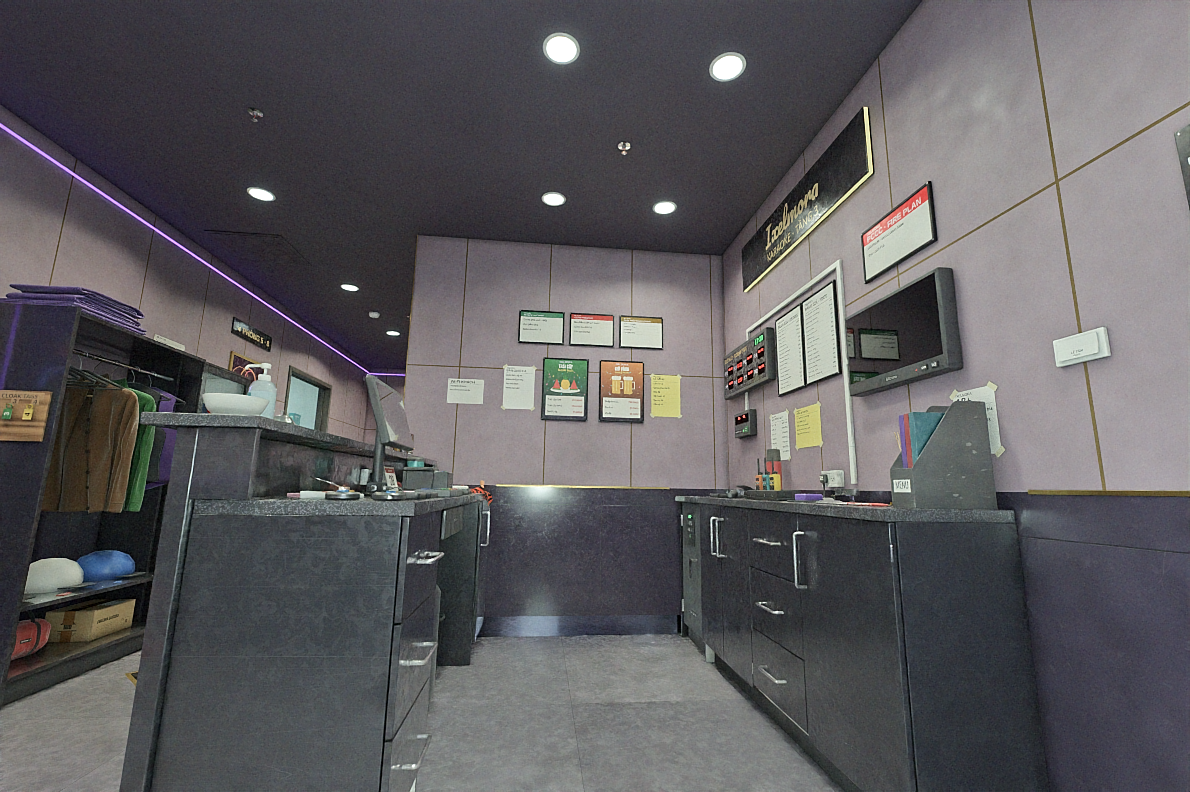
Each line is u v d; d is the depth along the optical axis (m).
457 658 2.707
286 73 2.218
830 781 1.679
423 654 1.467
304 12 1.929
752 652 2.190
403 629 1.233
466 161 2.798
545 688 2.416
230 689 1.148
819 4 1.863
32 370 2.256
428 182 2.998
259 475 1.486
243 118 2.497
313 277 4.408
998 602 1.359
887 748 1.338
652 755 1.824
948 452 1.448
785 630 1.904
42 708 2.115
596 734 1.973
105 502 2.586
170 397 3.075
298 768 1.136
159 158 2.817
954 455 1.448
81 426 2.637
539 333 3.598
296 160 2.814
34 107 2.447
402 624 1.224
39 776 1.632
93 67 2.203
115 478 2.596
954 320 1.623
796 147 2.639
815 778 1.695
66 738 1.874
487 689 2.392
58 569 2.510
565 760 1.781
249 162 2.839
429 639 1.544
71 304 2.407
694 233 3.541
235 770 1.122
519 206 3.238
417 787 1.607
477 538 2.833
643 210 3.260
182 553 1.175
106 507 2.593
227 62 2.165
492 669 2.655
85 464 2.601
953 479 1.435
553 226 3.479
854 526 1.511
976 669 1.322
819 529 1.699
